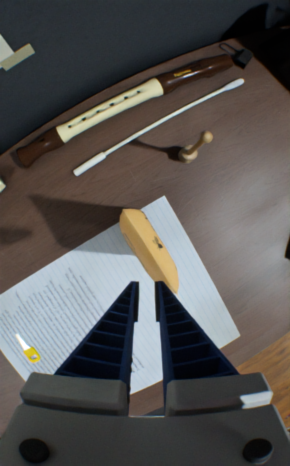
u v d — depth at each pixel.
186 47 0.364
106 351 0.093
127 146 0.363
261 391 0.060
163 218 0.373
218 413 0.051
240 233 0.380
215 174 0.371
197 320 0.388
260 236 0.381
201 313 0.387
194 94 0.360
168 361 0.084
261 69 0.359
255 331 0.395
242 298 0.388
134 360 0.389
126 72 0.366
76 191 0.365
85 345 0.095
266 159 0.372
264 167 0.373
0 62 0.190
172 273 0.219
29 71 0.237
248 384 0.063
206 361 0.084
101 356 0.094
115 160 0.364
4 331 0.378
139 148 0.364
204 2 0.243
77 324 0.381
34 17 0.161
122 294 0.147
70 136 0.340
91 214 0.369
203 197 0.373
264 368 1.333
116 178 0.366
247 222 0.379
